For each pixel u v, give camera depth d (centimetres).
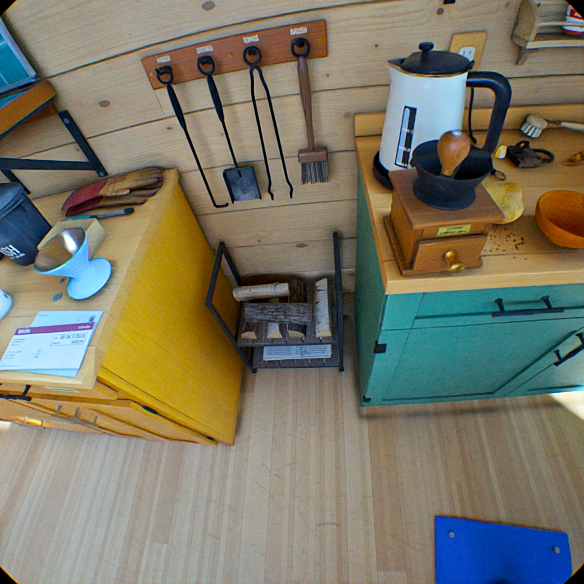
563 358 64.6
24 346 51.0
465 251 40.0
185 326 85.8
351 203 91.1
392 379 86.9
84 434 127.1
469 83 41.2
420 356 72.8
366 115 66.7
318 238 104.1
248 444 116.3
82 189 77.9
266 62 58.1
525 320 55.7
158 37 55.2
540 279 42.1
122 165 81.5
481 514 88.8
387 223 50.1
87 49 56.4
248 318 107.1
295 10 51.3
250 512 101.1
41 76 60.5
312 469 107.3
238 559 92.2
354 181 84.5
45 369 47.4
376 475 102.5
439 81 40.1
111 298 55.1
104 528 102.6
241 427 120.8
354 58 58.1
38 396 66.8
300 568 88.4
